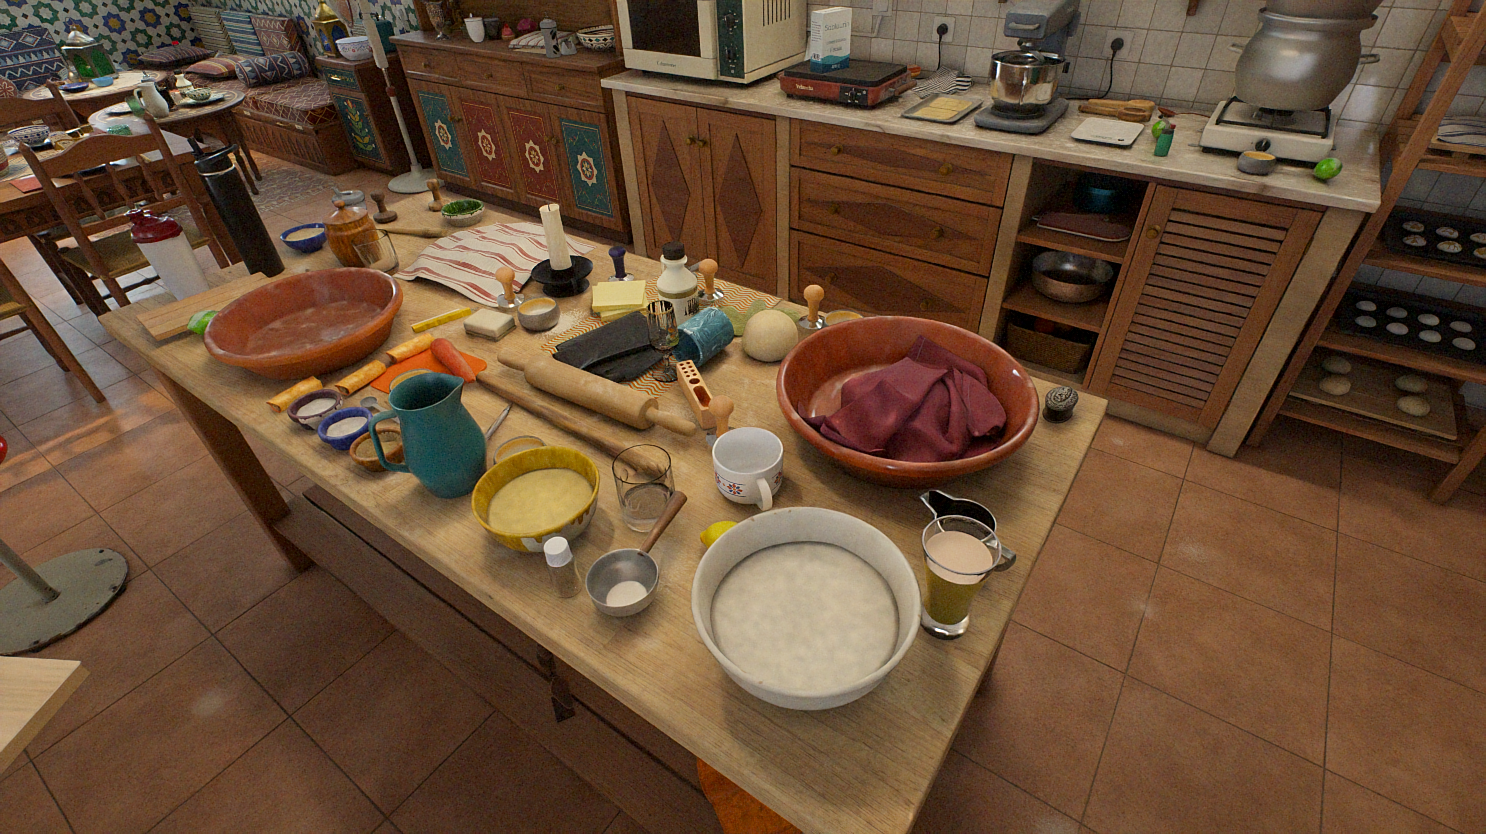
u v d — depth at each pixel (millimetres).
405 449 979
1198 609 1817
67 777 1564
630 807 1290
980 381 1141
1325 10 1691
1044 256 2505
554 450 1000
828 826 668
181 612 1912
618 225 3581
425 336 1345
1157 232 2001
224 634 1851
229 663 1782
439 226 1833
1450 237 1936
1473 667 1663
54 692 905
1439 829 1393
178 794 1528
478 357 1333
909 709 757
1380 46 1980
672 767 1346
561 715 1431
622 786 1321
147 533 2150
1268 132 1867
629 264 1622
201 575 2012
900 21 2694
